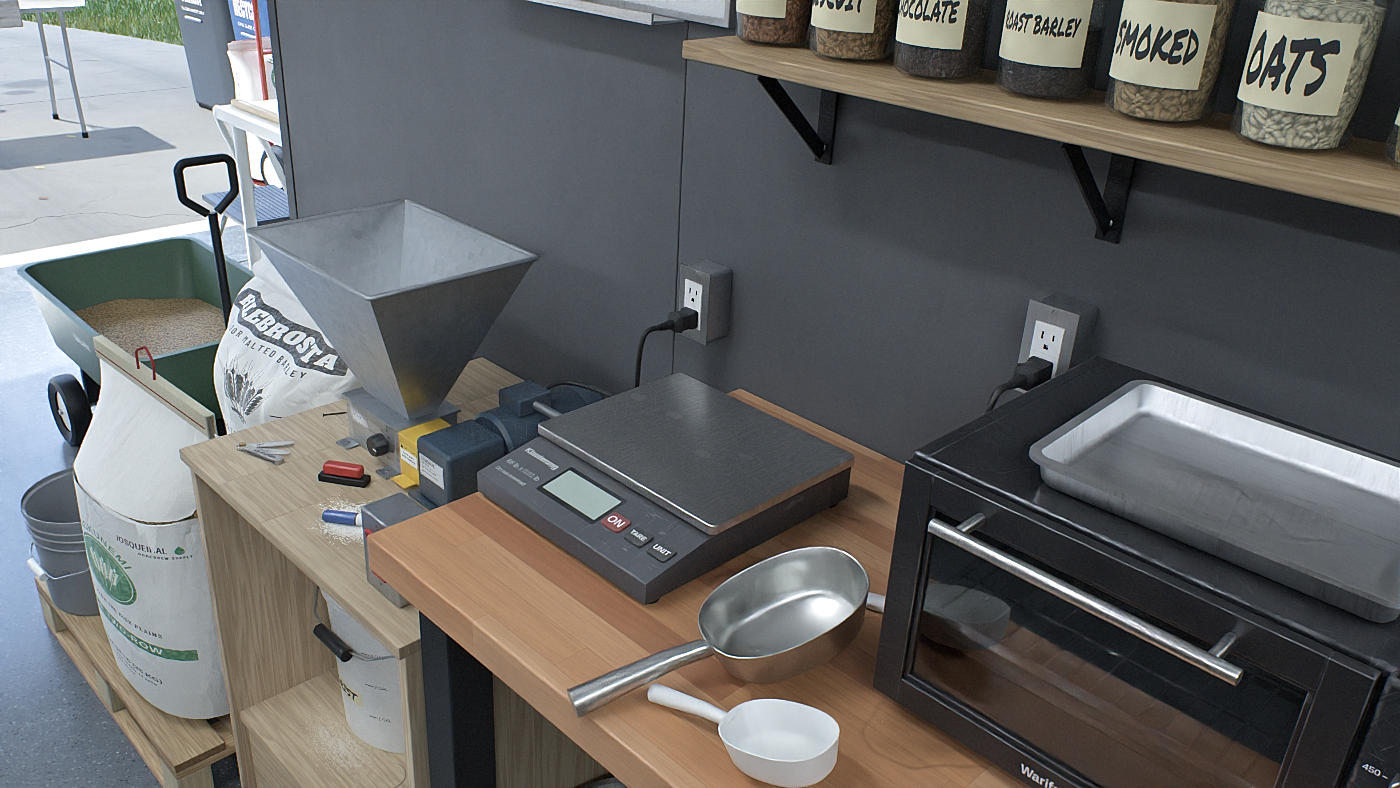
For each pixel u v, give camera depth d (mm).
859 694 1043
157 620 1918
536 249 1906
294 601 1974
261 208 3690
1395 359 1007
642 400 1427
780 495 1235
